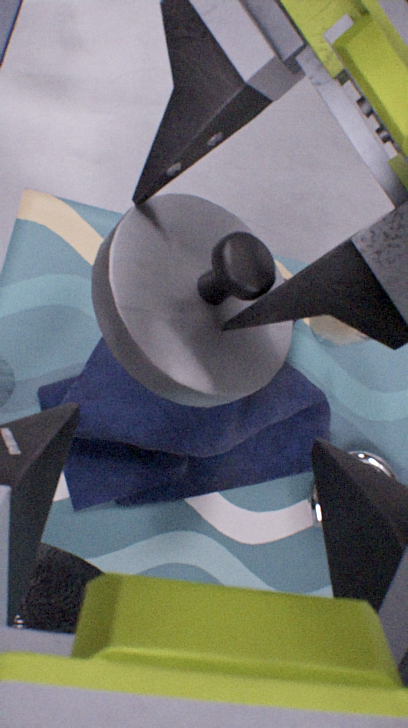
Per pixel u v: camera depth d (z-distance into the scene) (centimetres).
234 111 16.7
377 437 36.8
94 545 32.8
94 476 32.5
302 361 36.2
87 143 34.8
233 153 36.6
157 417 31.2
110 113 35.3
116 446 32.6
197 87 16.0
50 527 32.4
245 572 34.4
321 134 38.0
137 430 30.9
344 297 16.3
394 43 12.7
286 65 15.9
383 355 37.4
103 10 35.8
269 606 5.7
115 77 35.5
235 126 18.2
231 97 15.6
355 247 15.6
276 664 5.0
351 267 15.8
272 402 33.0
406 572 9.0
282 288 17.3
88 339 33.7
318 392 33.8
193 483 33.7
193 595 5.6
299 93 37.9
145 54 36.0
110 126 35.2
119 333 17.9
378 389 37.1
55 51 34.9
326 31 14.1
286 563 34.9
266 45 14.6
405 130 13.0
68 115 34.7
